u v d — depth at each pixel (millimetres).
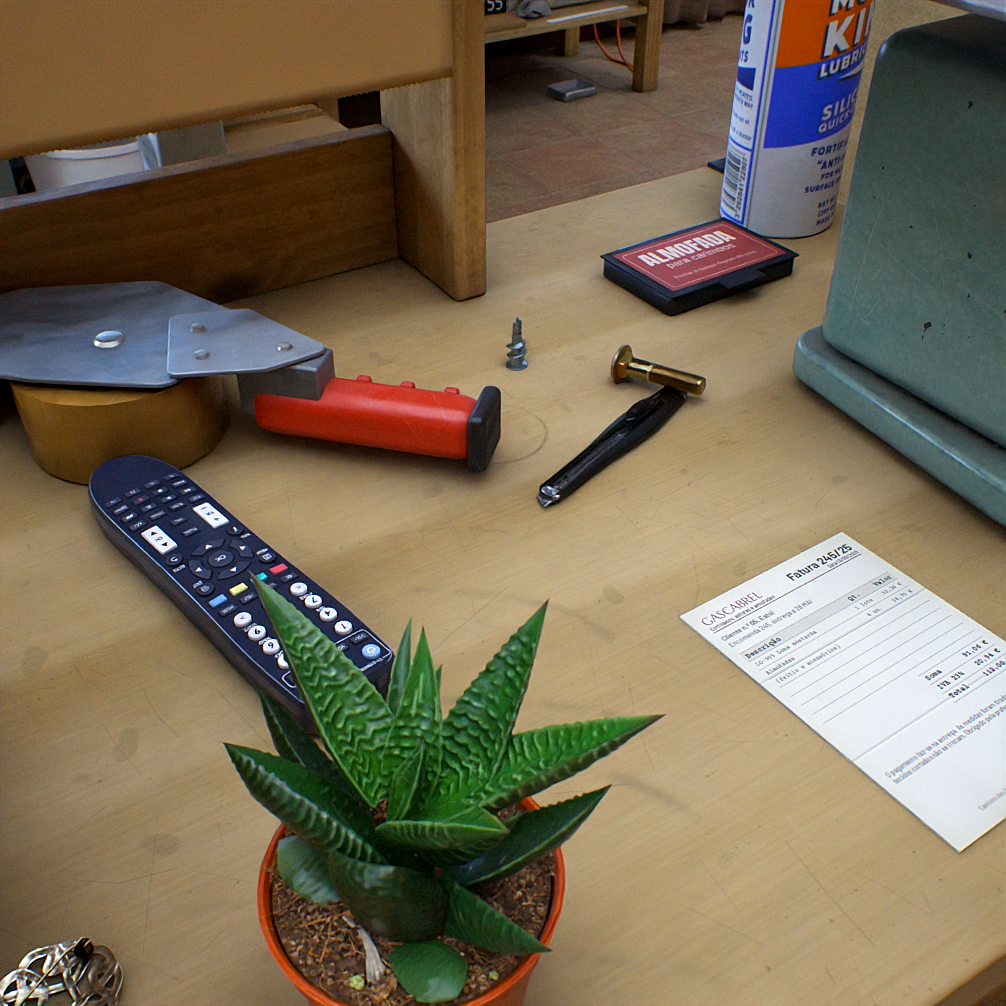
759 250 774
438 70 619
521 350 676
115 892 401
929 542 552
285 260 753
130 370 570
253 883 403
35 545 551
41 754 449
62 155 1972
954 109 515
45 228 661
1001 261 519
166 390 569
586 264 792
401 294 757
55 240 667
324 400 583
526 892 313
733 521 565
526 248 813
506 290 762
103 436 568
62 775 441
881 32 1053
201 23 542
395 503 577
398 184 763
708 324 724
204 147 804
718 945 384
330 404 582
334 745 298
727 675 482
